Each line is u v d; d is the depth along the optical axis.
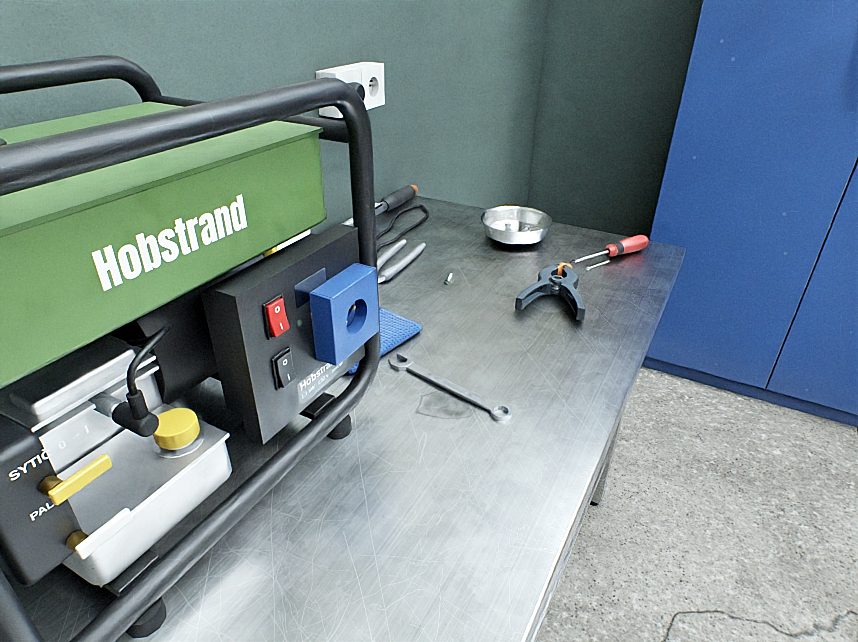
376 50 1.241
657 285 1.034
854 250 1.571
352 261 0.626
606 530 1.464
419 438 0.688
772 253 1.676
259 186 0.513
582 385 0.780
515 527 0.578
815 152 1.514
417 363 0.821
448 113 1.606
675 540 1.439
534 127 2.271
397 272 1.062
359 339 0.629
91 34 0.718
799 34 1.421
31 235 0.354
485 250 1.160
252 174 0.502
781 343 1.778
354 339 0.620
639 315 0.942
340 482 0.628
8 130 0.548
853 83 1.413
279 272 0.525
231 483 0.626
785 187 1.584
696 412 1.863
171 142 0.381
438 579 0.528
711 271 1.784
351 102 0.538
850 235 1.560
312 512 0.593
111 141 0.345
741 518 1.499
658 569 1.368
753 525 1.480
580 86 2.126
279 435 0.691
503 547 0.558
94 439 0.524
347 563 0.542
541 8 2.010
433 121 1.543
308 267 0.561
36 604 0.504
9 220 0.350
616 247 1.116
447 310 0.951
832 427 1.805
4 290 0.349
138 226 0.417
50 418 0.433
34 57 0.670
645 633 1.235
